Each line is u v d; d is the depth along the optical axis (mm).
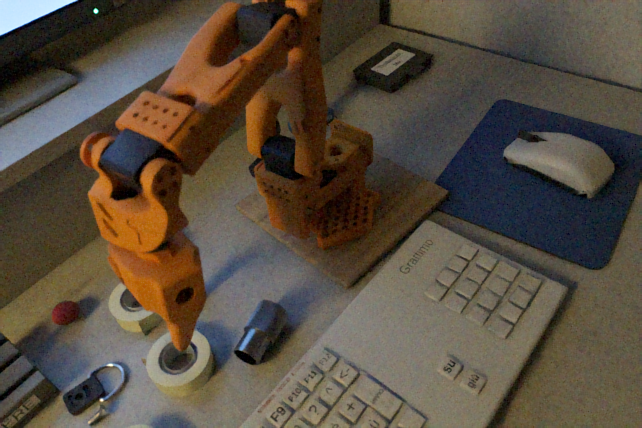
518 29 771
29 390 418
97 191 326
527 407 406
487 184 577
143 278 326
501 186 573
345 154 507
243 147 665
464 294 462
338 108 708
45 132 479
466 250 495
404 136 654
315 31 369
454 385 407
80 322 496
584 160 542
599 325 450
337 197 533
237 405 426
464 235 533
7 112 492
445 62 768
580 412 400
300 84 383
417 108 694
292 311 486
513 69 740
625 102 666
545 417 400
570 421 396
